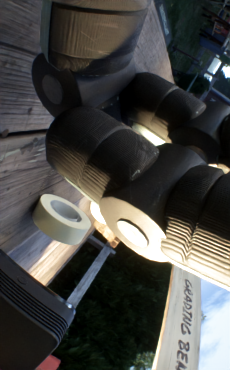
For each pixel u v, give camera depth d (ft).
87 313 10.472
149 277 16.054
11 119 0.337
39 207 0.627
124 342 11.033
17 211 0.575
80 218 0.714
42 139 0.481
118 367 9.972
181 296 2.716
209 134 0.181
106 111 0.216
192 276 3.276
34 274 1.291
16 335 0.259
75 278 13.262
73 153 0.165
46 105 0.219
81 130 0.165
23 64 0.275
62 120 0.172
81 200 1.288
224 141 0.179
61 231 0.607
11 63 0.249
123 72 0.200
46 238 1.055
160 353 1.733
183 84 12.144
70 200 1.055
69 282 13.327
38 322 0.260
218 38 15.469
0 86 0.264
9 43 0.221
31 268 1.120
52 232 0.605
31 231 0.782
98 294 12.256
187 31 11.388
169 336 1.992
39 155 0.514
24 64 0.277
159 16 6.641
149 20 0.520
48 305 0.311
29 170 0.511
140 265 16.186
